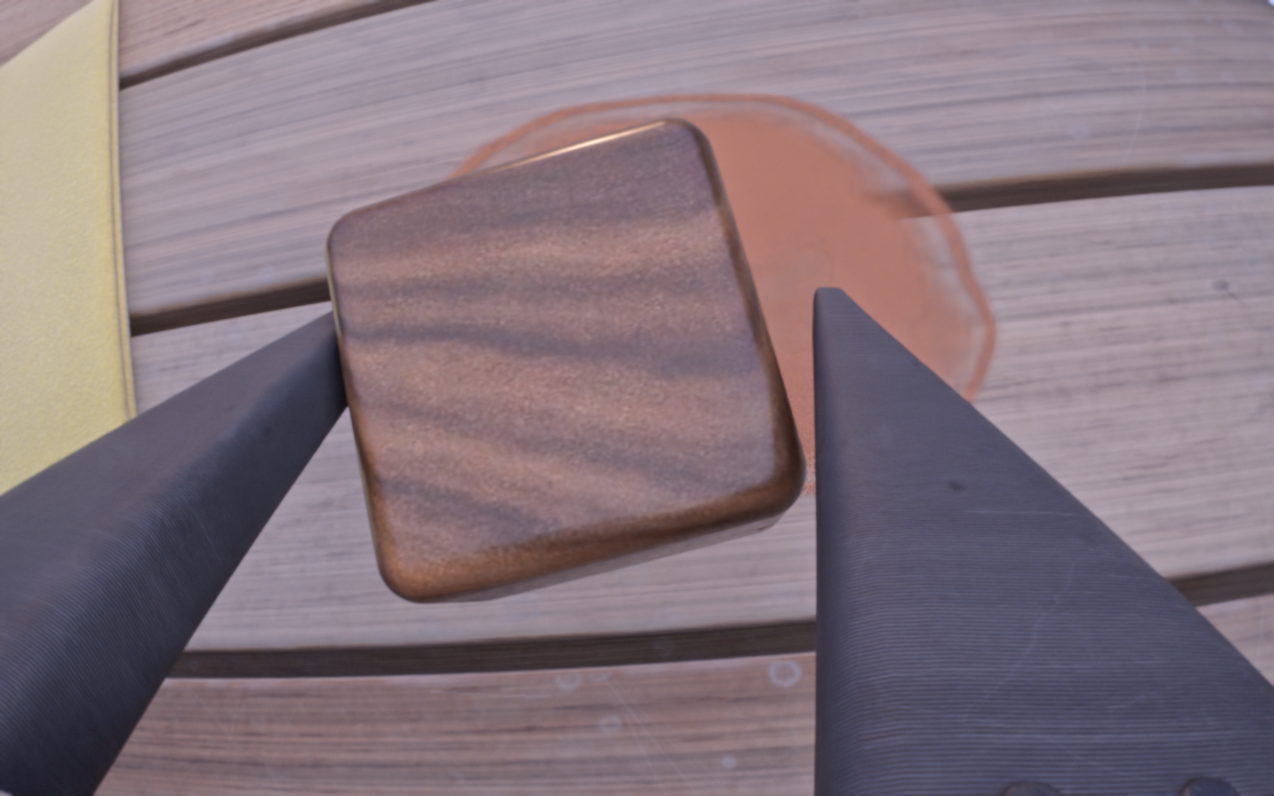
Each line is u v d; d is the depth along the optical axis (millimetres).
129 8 252
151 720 180
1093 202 170
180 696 181
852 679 55
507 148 202
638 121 197
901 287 173
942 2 190
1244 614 142
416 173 206
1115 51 178
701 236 103
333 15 232
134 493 82
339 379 114
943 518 67
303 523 186
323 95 220
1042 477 70
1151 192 180
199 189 220
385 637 175
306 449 107
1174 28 177
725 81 195
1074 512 66
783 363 174
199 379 202
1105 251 166
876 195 182
